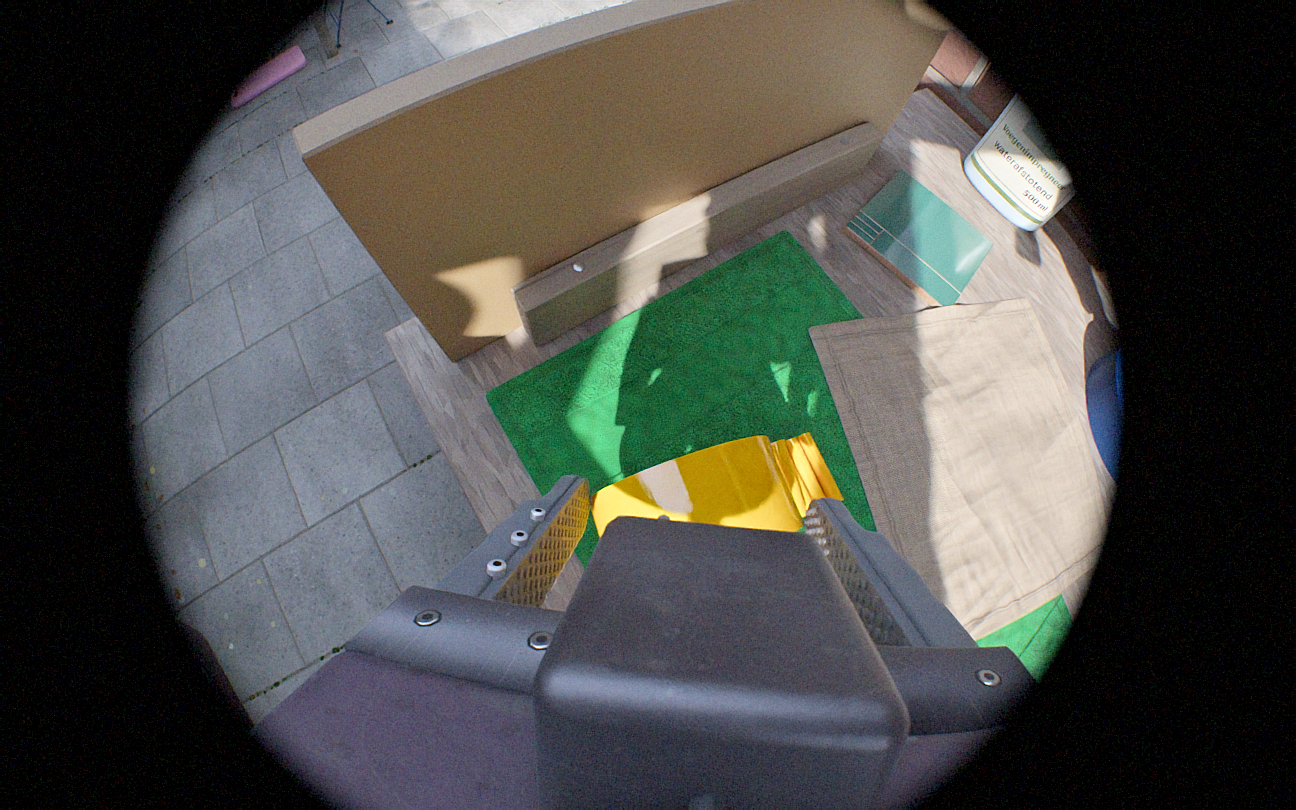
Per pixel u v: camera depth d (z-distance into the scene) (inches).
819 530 6.07
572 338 11.02
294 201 53.22
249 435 43.02
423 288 7.90
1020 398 11.11
